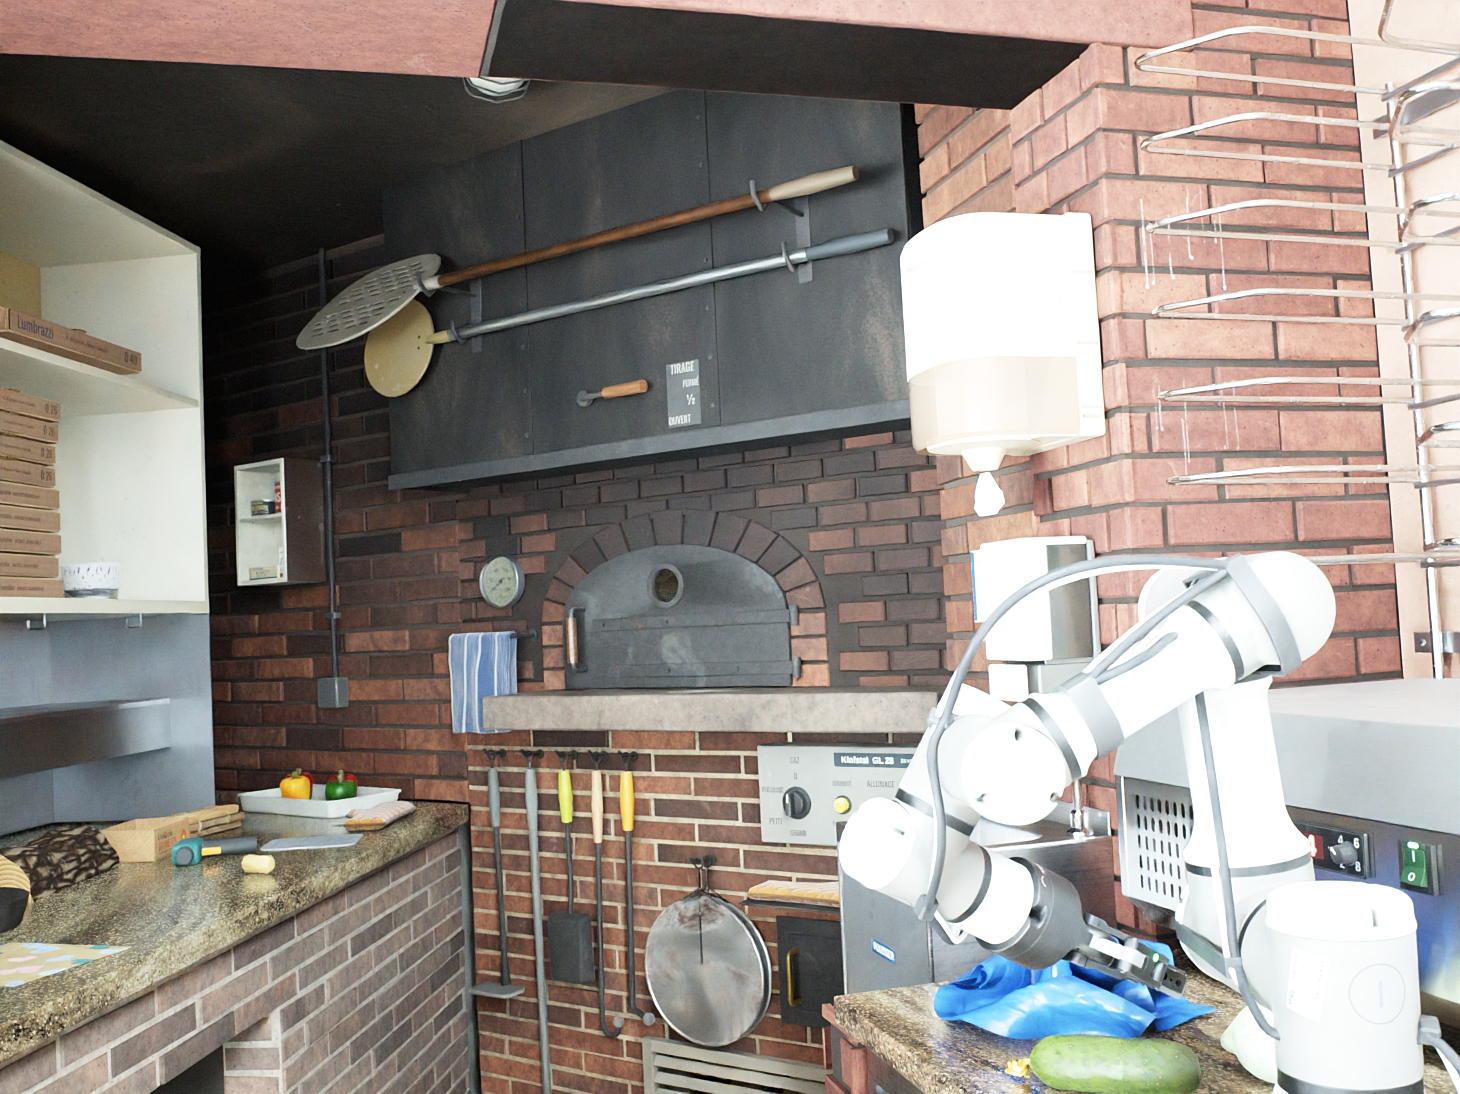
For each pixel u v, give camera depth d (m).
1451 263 1.626
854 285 2.273
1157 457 1.657
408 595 3.221
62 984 1.570
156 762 3.019
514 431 2.714
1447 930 1.070
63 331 2.449
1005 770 0.835
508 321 2.654
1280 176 1.728
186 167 2.770
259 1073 2.147
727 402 2.418
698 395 2.451
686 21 1.557
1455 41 1.605
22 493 2.446
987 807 0.835
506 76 1.688
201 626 3.023
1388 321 1.648
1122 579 1.646
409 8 1.484
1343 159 1.758
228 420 3.651
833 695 2.340
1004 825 1.824
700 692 2.566
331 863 2.350
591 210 2.609
